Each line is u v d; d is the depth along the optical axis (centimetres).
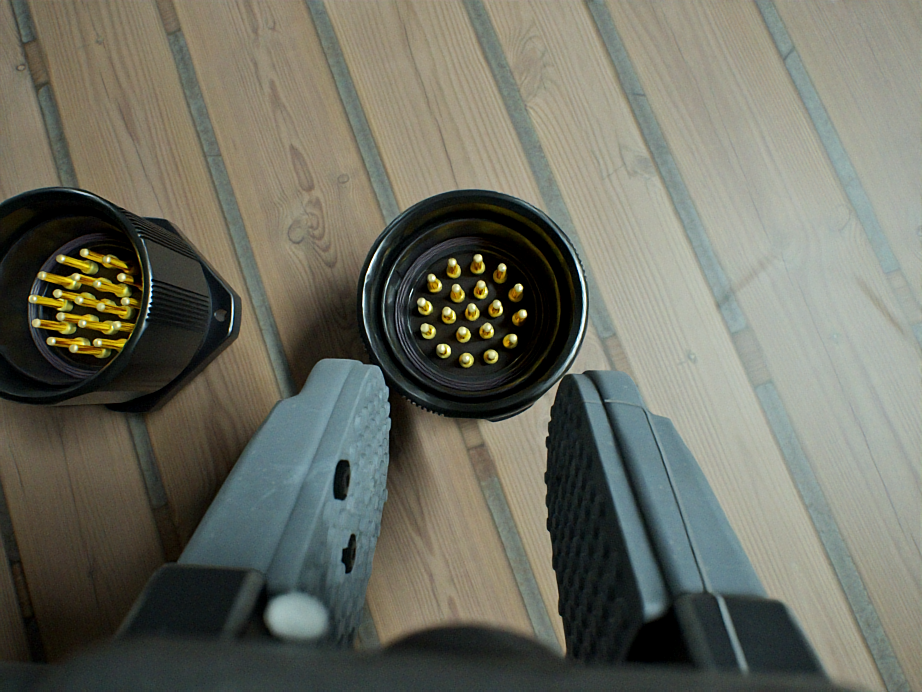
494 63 16.8
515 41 16.8
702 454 15.1
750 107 16.2
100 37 17.7
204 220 16.8
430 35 17.0
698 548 5.1
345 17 17.3
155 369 12.8
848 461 14.9
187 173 17.0
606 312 15.7
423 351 13.3
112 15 17.8
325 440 6.6
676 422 15.3
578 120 16.4
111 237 13.8
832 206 15.7
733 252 15.7
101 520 16.0
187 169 17.0
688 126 16.2
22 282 13.5
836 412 15.0
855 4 16.3
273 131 17.0
